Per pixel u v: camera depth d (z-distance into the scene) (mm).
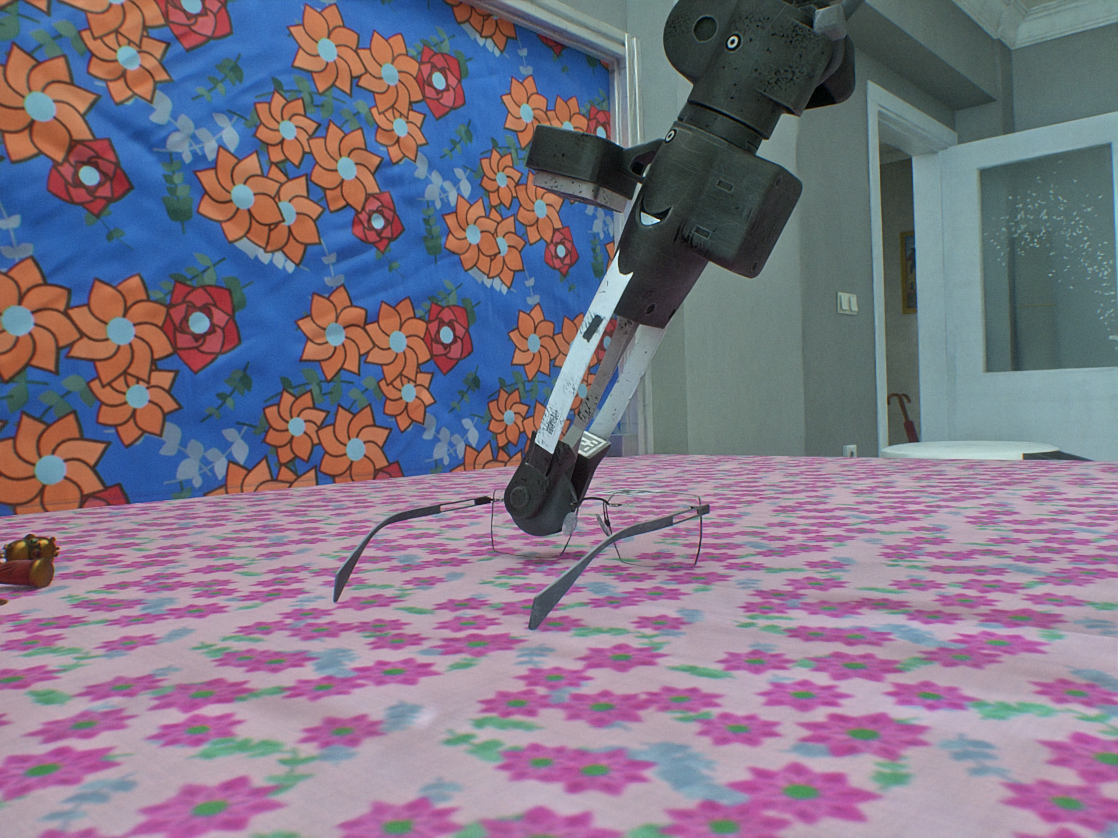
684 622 334
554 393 451
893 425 6435
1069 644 285
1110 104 4110
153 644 323
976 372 4244
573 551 506
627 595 385
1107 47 4108
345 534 606
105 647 320
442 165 1180
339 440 1054
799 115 418
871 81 3683
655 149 444
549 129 453
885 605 349
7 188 792
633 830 171
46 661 303
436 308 1169
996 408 4184
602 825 174
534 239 1310
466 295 1208
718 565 448
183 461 912
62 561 521
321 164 1040
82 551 560
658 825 173
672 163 415
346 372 1063
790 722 226
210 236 937
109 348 858
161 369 896
